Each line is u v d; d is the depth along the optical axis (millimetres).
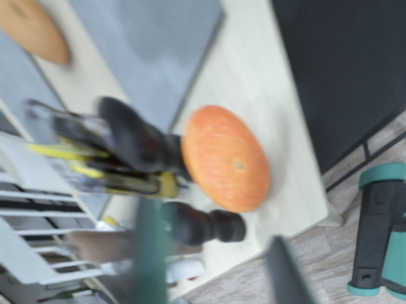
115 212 377
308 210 221
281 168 208
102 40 205
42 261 561
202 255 342
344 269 957
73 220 1557
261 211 246
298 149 191
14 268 514
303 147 189
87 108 267
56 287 1396
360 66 308
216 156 147
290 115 179
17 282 1166
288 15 309
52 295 1370
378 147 652
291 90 169
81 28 212
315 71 332
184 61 185
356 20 285
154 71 201
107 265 262
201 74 190
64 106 279
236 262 317
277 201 230
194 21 166
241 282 1332
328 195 799
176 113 216
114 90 236
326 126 367
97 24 198
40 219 1396
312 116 367
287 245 75
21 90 292
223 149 146
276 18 316
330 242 909
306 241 957
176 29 174
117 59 209
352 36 295
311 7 295
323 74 330
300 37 317
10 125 1299
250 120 194
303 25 309
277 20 317
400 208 598
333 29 298
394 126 609
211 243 316
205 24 164
